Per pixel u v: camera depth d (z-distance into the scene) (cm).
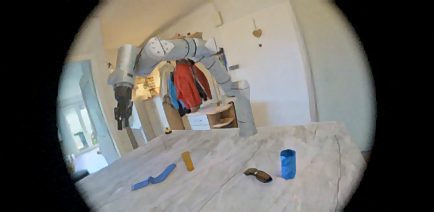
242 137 111.9
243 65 198.2
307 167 57.2
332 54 130.5
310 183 47.7
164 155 114.0
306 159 62.8
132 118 343.2
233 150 95.6
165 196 63.5
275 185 54.2
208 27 208.0
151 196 64.7
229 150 97.1
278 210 41.7
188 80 228.1
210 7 194.3
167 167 92.3
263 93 195.7
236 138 113.1
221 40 204.6
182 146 124.6
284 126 108.5
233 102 224.9
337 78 135.3
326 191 40.5
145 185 75.0
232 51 199.7
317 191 42.5
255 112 210.9
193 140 132.6
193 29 222.8
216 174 74.1
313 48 140.7
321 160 57.5
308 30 136.6
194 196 60.5
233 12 180.2
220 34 202.1
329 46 129.5
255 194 53.0
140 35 241.1
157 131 307.0
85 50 121.6
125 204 59.6
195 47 70.4
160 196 64.0
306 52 146.2
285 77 172.9
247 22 174.1
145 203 59.6
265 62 180.7
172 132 176.6
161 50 52.8
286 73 170.6
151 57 52.1
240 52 194.1
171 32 248.9
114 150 161.9
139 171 94.2
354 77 123.0
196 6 201.7
